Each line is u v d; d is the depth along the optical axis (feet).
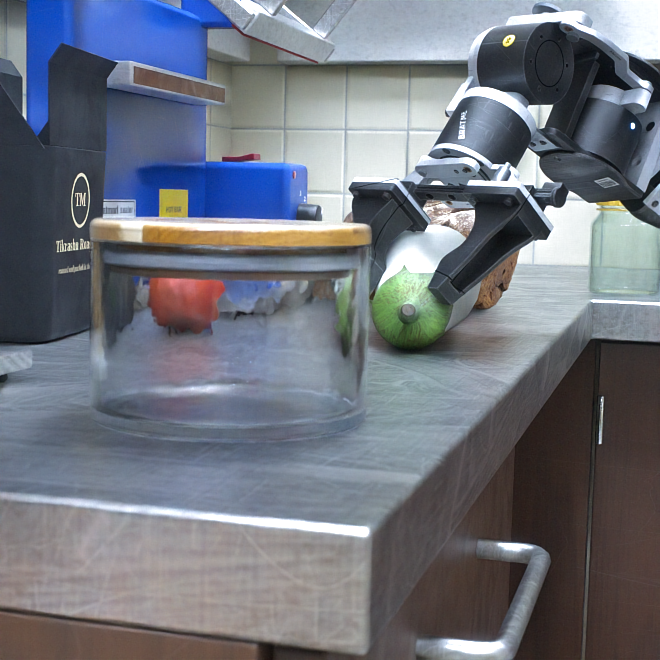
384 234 2.817
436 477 1.544
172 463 1.494
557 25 2.823
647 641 4.237
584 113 2.914
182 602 1.283
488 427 1.952
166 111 3.863
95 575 1.308
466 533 2.132
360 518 1.261
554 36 2.820
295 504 1.312
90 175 2.780
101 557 1.304
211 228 1.588
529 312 3.604
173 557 1.281
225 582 1.268
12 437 1.625
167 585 1.286
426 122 6.282
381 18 6.134
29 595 1.332
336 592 1.236
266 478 1.428
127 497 1.324
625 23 5.822
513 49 2.780
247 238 1.590
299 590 1.246
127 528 1.292
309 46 3.727
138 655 1.303
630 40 5.823
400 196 2.776
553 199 2.518
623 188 2.924
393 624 1.597
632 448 4.188
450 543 1.981
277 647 1.301
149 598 1.293
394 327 2.595
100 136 2.847
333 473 1.462
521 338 2.926
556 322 3.329
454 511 1.686
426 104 6.273
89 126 2.770
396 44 6.126
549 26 2.804
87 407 1.861
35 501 1.320
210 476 1.431
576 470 4.246
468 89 2.867
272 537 1.249
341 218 6.451
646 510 4.195
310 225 1.651
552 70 2.828
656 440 4.164
